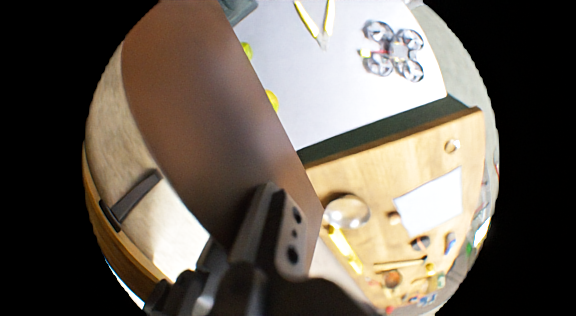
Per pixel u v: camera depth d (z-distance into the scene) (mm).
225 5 226
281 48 325
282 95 388
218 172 52
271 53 337
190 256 258
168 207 257
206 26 58
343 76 325
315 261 610
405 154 393
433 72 245
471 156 308
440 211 443
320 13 258
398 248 609
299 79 356
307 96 373
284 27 295
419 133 354
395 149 396
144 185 184
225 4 227
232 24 287
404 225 523
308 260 86
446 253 517
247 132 70
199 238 290
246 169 64
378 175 452
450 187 386
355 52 289
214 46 61
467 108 281
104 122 160
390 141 401
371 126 552
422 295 989
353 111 361
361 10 228
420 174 406
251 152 70
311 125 411
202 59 54
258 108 82
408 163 403
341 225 563
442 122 324
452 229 466
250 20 298
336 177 498
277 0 257
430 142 350
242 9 251
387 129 477
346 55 298
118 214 93
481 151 278
